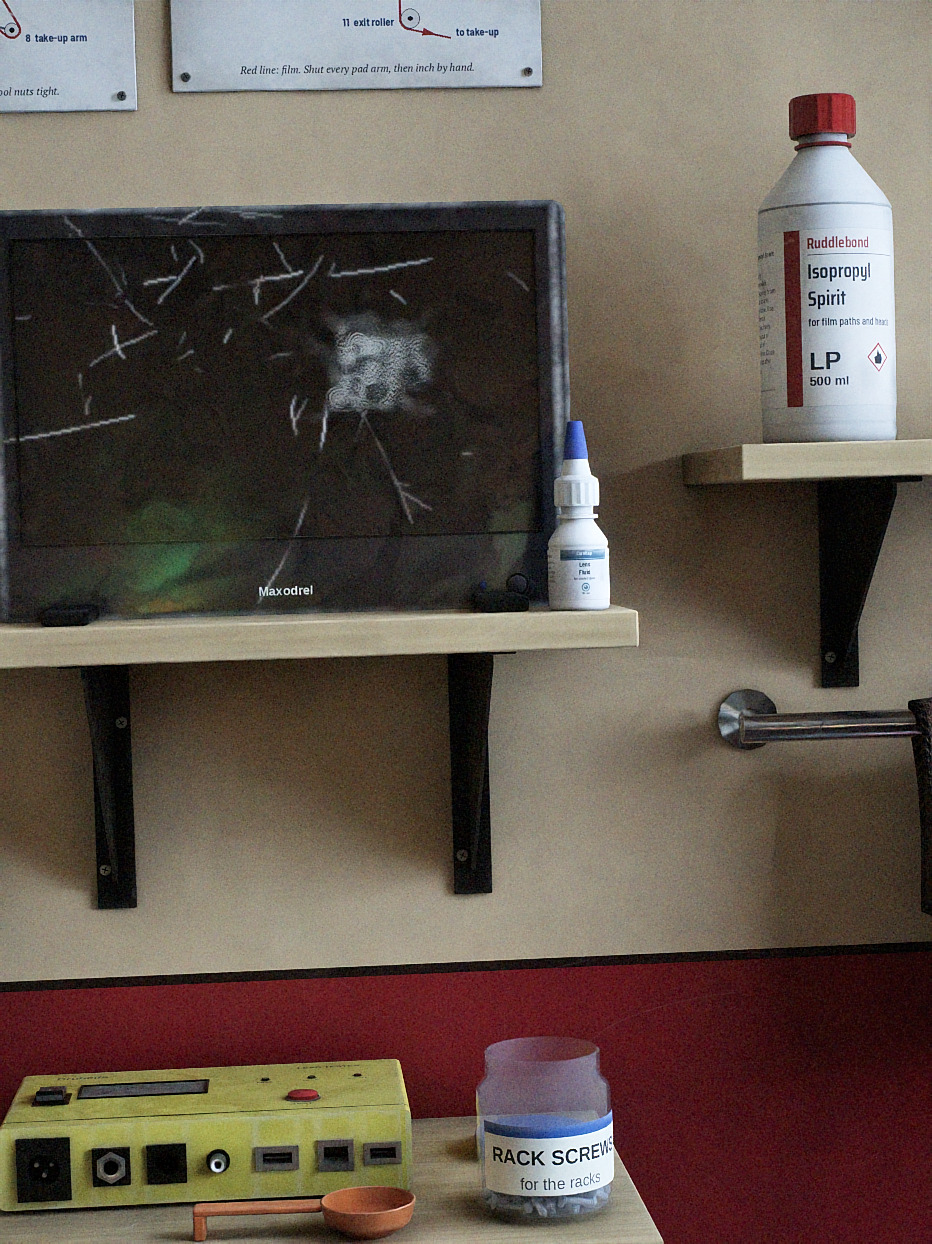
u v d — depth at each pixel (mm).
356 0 1336
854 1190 1393
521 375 1224
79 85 1326
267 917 1359
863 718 1313
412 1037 1369
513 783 1367
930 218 1371
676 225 1360
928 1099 1395
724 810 1377
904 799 1385
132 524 1212
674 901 1377
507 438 1225
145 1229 1170
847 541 1344
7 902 1347
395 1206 1169
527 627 1142
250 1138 1205
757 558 1372
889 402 1254
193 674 1350
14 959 1349
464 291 1220
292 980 1362
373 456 1220
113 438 1209
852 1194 1393
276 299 1212
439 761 1363
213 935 1357
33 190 1330
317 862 1360
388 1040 1368
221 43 1332
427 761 1362
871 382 1244
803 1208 1392
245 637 1132
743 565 1372
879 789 1384
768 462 1188
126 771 1345
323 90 1341
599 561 1161
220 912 1357
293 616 1192
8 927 1348
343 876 1361
